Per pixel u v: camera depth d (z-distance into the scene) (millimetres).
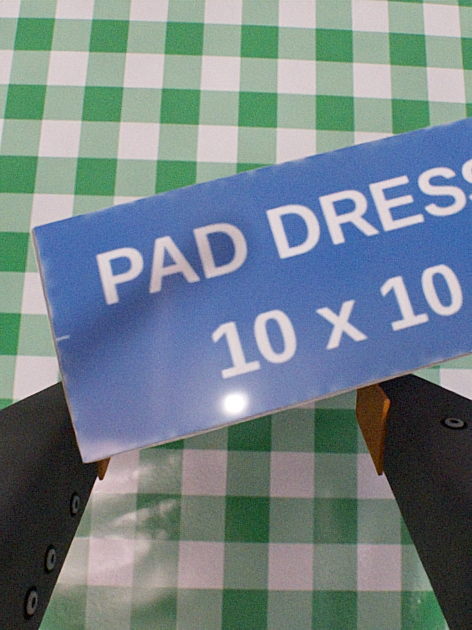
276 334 85
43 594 80
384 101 240
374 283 87
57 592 200
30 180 229
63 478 91
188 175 231
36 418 98
